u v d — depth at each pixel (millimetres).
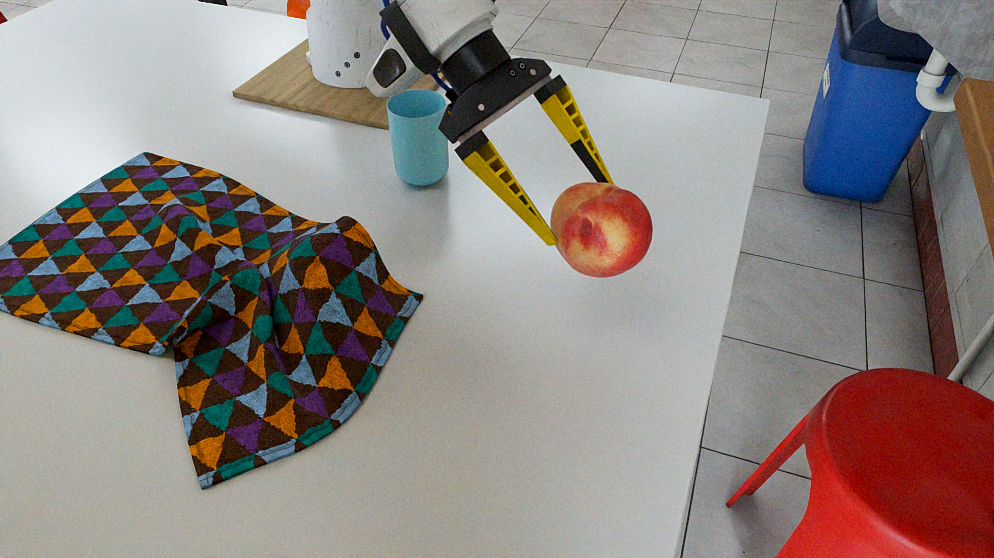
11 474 556
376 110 968
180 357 641
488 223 795
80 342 661
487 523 524
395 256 752
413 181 830
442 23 559
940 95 1346
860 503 811
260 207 812
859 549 825
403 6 563
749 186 847
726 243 767
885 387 937
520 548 509
